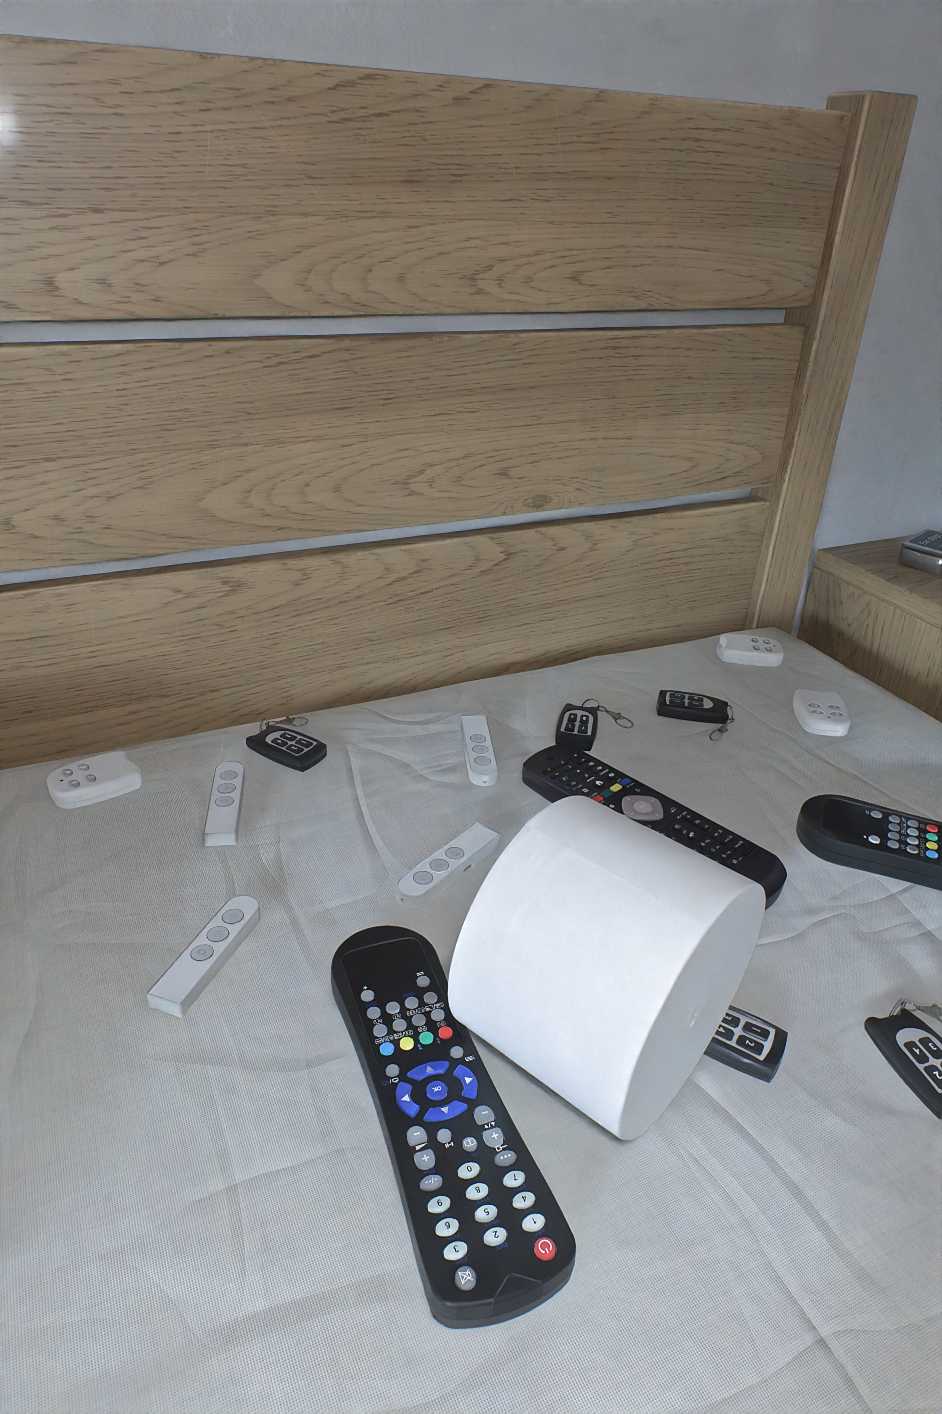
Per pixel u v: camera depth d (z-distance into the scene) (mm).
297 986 517
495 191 692
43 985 509
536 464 818
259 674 799
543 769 675
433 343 726
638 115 710
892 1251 403
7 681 709
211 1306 371
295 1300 374
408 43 666
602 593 920
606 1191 420
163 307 634
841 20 797
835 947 559
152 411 662
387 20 654
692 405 859
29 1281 376
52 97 555
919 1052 478
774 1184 427
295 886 589
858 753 755
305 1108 451
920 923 582
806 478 946
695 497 978
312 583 780
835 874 619
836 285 848
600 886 403
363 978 495
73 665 725
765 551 981
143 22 597
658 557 929
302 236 650
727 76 778
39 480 652
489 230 703
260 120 606
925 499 1134
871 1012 517
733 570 981
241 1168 423
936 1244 406
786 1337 370
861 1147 445
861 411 1021
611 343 793
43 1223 397
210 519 717
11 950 530
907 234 934
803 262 837
